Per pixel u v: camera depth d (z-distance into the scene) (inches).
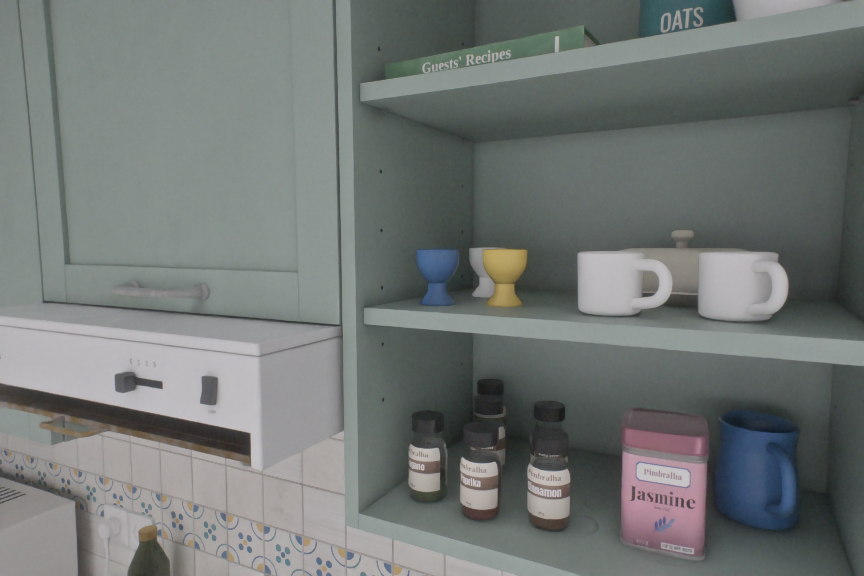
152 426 24.51
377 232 24.79
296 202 24.51
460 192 31.93
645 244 29.29
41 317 27.44
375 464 25.47
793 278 26.48
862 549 19.12
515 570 21.23
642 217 29.25
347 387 24.17
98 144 30.84
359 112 23.28
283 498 43.77
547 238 31.64
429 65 22.78
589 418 31.42
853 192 23.37
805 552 21.74
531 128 28.95
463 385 33.42
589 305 21.26
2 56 33.53
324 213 23.85
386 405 26.06
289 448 22.05
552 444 22.61
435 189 29.31
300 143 24.12
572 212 30.88
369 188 24.12
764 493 22.96
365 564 40.56
